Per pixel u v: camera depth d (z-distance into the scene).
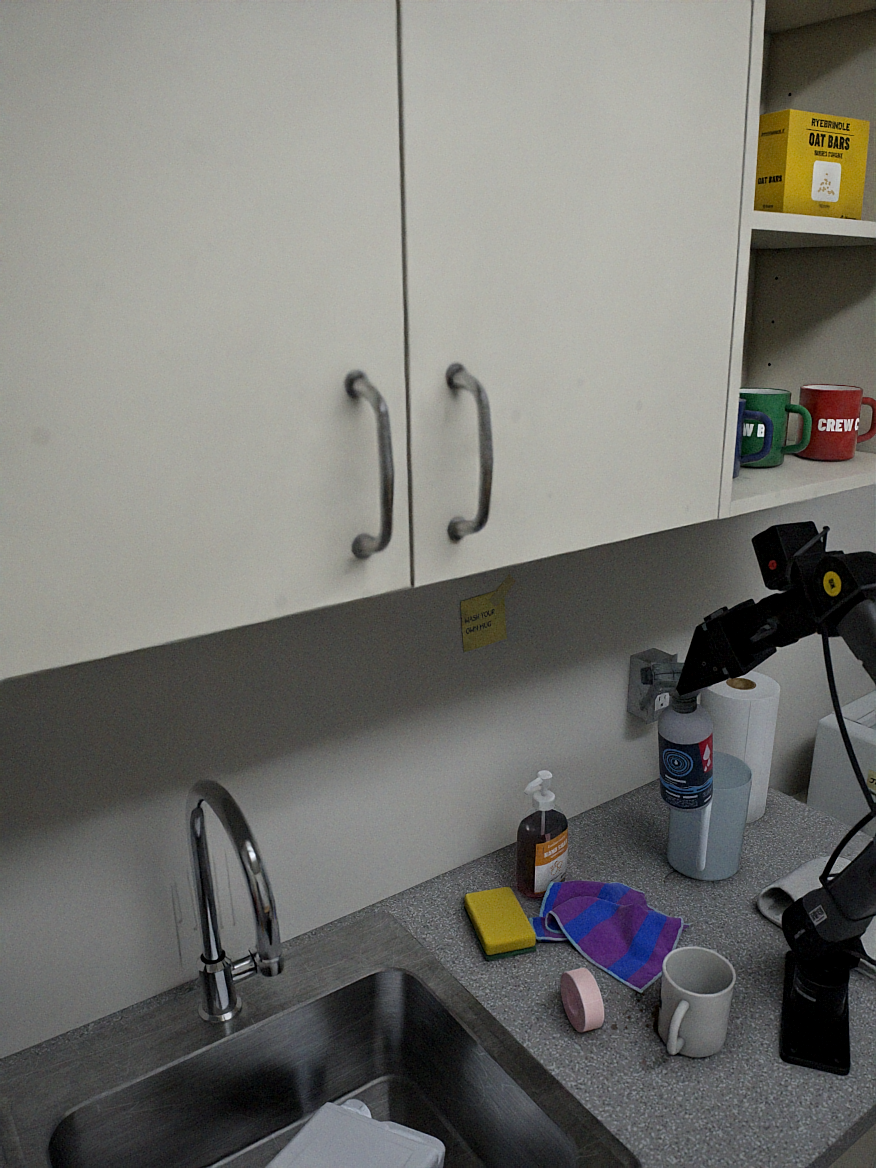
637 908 1.177
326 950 1.174
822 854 1.355
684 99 0.787
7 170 0.507
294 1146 0.985
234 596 0.662
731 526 1.523
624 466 0.861
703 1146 0.884
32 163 0.514
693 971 1.043
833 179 1.104
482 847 1.373
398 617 1.169
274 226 0.607
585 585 1.354
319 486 0.679
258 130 0.584
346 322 0.657
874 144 1.152
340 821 1.201
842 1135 0.890
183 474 0.616
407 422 0.715
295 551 0.682
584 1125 0.911
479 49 0.659
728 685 1.420
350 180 0.630
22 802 0.946
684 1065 0.984
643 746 1.539
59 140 0.518
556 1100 0.942
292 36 0.579
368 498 0.707
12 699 0.913
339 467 0.685
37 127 0.510
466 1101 1.064
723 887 1.287
